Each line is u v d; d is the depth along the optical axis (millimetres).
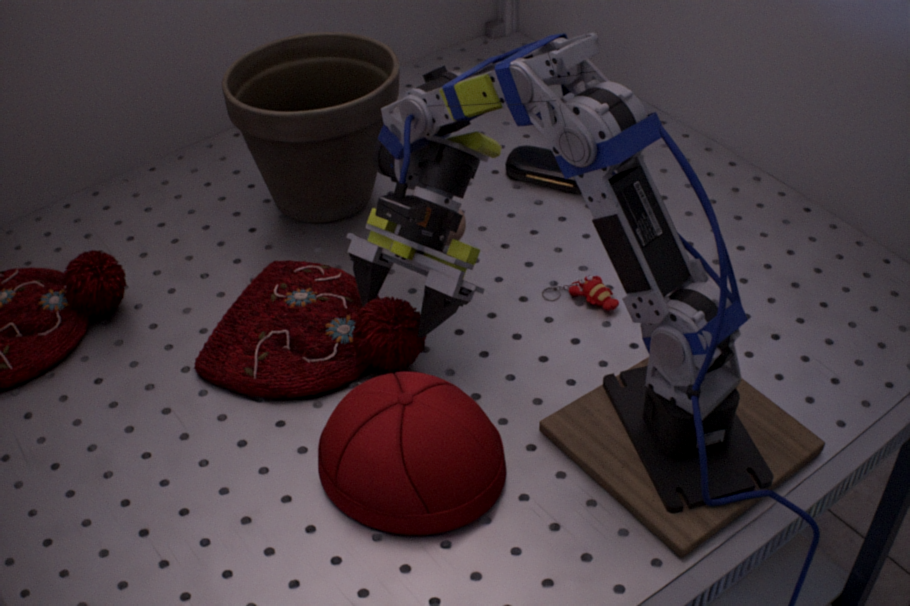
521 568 1076
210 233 1526
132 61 1564
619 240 1057
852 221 1499
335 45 1544
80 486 1166
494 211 1545
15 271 1437
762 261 1444
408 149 1176
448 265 1232
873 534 1652
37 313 1345
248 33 1669
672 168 1622
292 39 1532
